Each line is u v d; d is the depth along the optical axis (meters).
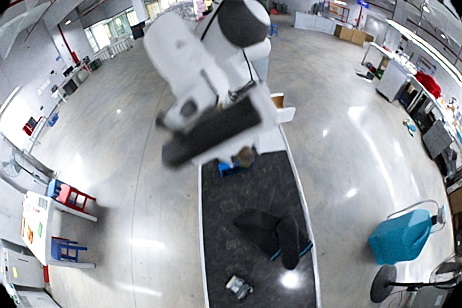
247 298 0.328
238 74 0.522
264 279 0.364
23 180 0.823
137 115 2.249
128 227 1.258
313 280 0.332
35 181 1.120
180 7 6.427
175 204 1.407
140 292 0.855
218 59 0.255
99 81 3.778
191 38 0.181
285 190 0.535
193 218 1.324
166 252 1.133
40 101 2.740
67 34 3.165
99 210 1.349
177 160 0.164
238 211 0.507
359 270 0.799
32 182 1.052
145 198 1.449
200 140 0.149
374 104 2.102
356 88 2.391
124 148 1.868
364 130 1.751
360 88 2.402
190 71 0.196
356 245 0.967
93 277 0.832
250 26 0.167
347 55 3.599
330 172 1.463
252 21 0.161
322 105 2.074
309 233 0.433
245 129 0.152
